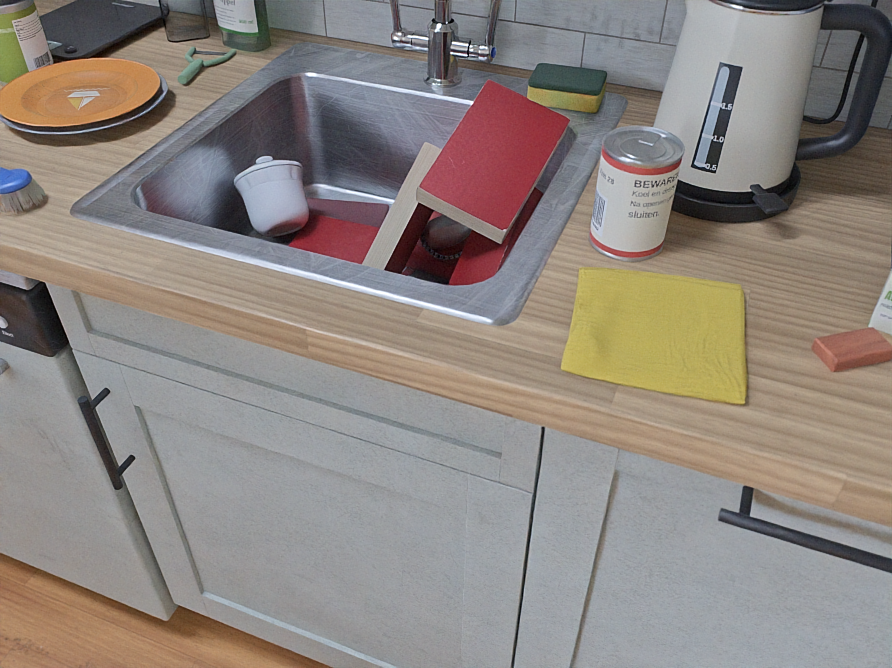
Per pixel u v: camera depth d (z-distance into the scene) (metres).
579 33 1.096
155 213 0.867
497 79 1.128
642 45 1.074
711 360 0.691
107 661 1.450
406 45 1.103
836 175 0.940
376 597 1.103
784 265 0.806
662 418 0.649
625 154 0.757
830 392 0.673
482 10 1.126
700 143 0.832
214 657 1.457
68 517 1.269
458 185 0.892
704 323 0.728
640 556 0.833
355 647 1.227
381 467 0.894
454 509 0.892
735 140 0.817
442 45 1.072
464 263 0.979
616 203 0.774
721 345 0.704
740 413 0.654
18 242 0.829
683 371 0.680
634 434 0.659
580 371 0.683
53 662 1.448
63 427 1.085
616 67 1.105
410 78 1.129
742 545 0.765
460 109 1.086
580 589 0.896
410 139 1.141
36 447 1.155
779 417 0.651
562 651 0.992
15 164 0.948
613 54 1.096
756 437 0.635
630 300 0.751
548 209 0.877
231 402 0.926
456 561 0.971
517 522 0.863
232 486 1.062
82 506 1.223
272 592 1.216
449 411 0.804
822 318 0.745
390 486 0.911
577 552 0.856
